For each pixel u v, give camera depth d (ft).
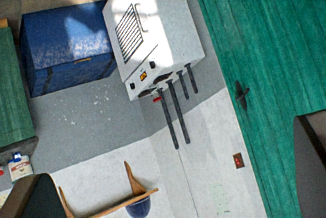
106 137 9.740
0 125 6.961
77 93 9.656
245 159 6.997
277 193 6.391
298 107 5.612
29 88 8.772
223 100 7.223
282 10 5.490
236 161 7.141
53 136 9.069
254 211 7.052
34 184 0.243
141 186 9.131
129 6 7.431
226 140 7.396
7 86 7.212
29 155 8.352
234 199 7.542
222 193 7.843
